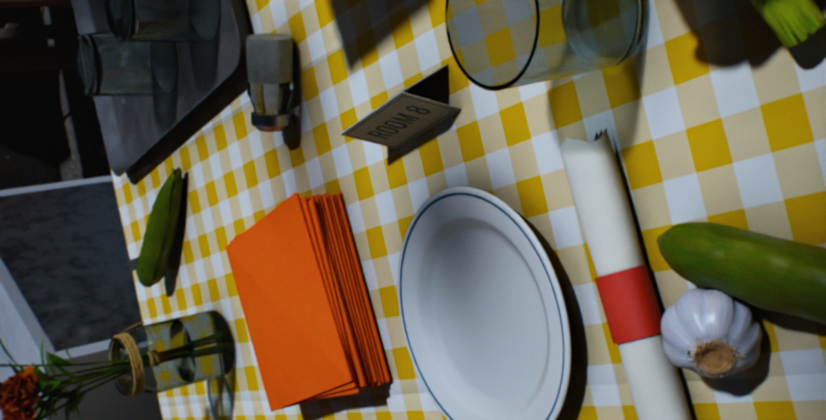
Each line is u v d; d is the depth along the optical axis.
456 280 0.744
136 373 1.038
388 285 0.833
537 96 0.656
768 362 0.541
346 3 0.823
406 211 0.796
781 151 0.516
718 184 0.551
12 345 1.453
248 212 1.024
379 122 0.746
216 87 0.993
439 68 0.721
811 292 0.474
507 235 0.677
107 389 1.399
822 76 0.492
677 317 0.532
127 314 1.443
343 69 0.840
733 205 0.545
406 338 0.788
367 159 0.831
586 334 0.652
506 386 0.715
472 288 0.730
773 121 0.517
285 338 0.912
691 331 0.524
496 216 0.681
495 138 0.697
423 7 0.740
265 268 0.924
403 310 0.787
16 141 3.966
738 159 0.538
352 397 0.909
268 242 0.912
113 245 1.598
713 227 0.524
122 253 1.582
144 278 1.194
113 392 1.408
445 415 0.760
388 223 0.819
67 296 1.458
